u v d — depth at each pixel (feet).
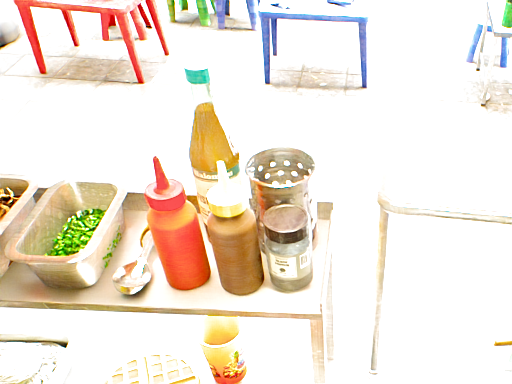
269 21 10.446
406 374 3.415
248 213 2.122
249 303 2.296
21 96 10.292
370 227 8.200
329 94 11.137
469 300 7.258
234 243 2.110
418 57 12.687
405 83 11.692
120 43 12.212
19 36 12.137
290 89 11.163
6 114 9.803
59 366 3.106
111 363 3.335
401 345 6.643
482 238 8.178
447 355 6.576
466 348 6.674
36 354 3.123
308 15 10.333
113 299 2.264
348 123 10.344
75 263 2.170
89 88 10.671
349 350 6.536
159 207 2.029
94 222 2.483
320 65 12.056
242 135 9.803
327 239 2.519
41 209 2.316
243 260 2.187
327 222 2.706
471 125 10.584
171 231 2.087
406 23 14.142
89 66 11.328
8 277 2.314
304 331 6.703
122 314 6.713
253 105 10.604
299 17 10.353
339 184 8.929
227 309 2.265
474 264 7.751
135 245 2.502
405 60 12.523
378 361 3.316
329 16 10.360
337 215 8.354
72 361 3.299
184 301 2.281
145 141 9.468
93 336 6.451
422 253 7.860
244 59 12.033
